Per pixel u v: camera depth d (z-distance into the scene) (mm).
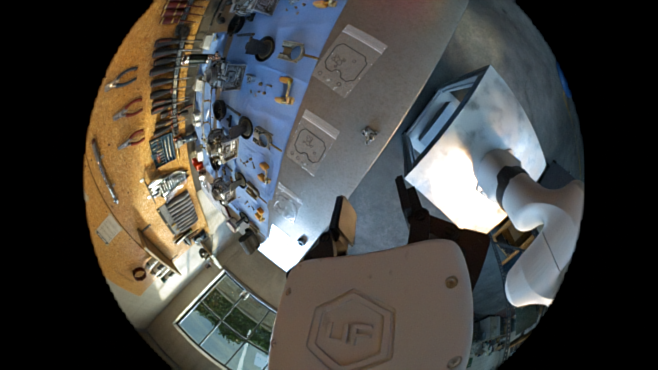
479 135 290
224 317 1012
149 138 320
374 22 178
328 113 295
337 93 270
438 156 371
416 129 869
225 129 450
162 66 200
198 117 492
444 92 667
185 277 916
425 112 807
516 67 333
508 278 100
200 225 962
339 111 285
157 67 179
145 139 297
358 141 297
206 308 957
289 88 280
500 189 217
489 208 342
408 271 51
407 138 824
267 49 263
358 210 1509
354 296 53
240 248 1775
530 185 124
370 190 1361
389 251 63
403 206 96
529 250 80
